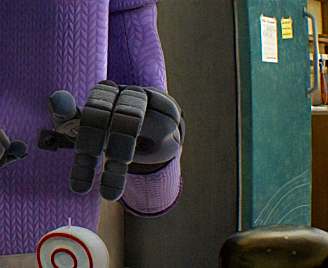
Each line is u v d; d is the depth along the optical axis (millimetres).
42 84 711
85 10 705
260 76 2495
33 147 711
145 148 520
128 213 2848
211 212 2569
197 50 2599
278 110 2600
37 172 714
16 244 722
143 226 2795
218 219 2547
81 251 386
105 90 466
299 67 2752
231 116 2503
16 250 724
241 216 2479
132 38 850
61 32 700
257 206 2472
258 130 2477
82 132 437
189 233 2639
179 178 816
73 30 702
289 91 2675
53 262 398
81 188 432
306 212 2800
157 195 740
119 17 844
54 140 599
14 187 709
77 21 702
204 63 2579
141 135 513
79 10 701
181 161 2662
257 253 266
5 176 704
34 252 732
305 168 2787
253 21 2467
